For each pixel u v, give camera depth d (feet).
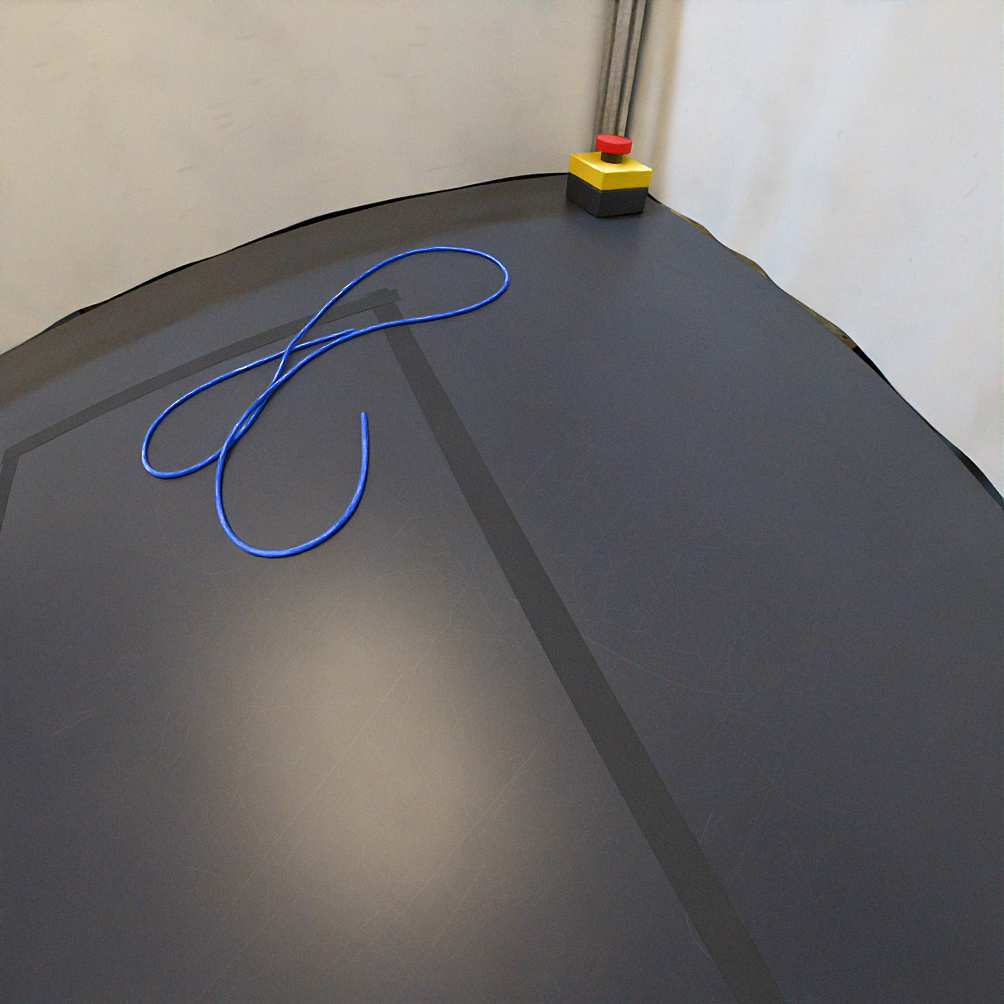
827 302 1.092
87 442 0.833
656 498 0.767
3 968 0.303
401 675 0.602
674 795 0.509
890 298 0.908
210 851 0.445
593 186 1.317
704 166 1.261
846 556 0.702
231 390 0.910
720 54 0.963
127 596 0.640
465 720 0.570
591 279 1.146
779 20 0.752
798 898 0.415
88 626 0.604
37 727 0.499
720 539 0.723
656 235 1.331
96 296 1.165
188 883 0.416
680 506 0.758
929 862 0.412
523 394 0.896
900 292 0.872
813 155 0.900
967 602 0.639
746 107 0.994
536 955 0.400
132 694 0.552
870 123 0.719
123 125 0.842
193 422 0.859
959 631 0.609
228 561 0.687
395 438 0.831
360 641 0.626
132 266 1.167
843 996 0.334
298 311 1.067
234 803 0.485
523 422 0.855
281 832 0.471
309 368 0.942
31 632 0.585
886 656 0.596
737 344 1.017
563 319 1.038
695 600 0.665
